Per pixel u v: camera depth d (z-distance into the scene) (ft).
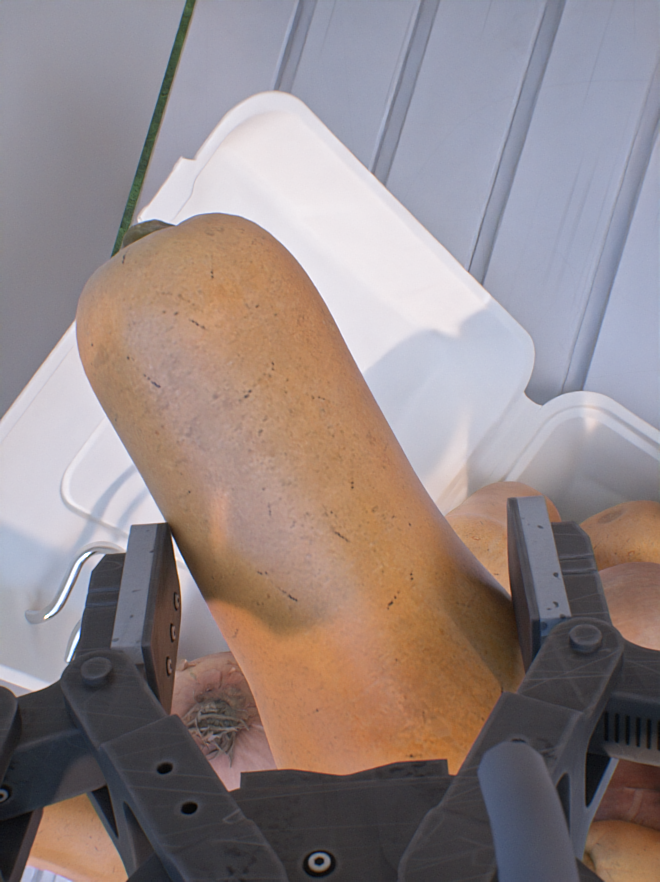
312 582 0.901
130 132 2.490
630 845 1.941
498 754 0.441
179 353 0.900
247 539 0.906
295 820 0.734
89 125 2.316
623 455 2.309
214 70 2.565
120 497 1.983
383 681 0.897
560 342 2.431
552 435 2.297
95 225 2.448
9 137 2.060
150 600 0.879
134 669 0.827
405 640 0.902
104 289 0.922
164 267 0.908
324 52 2.540
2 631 1.882
